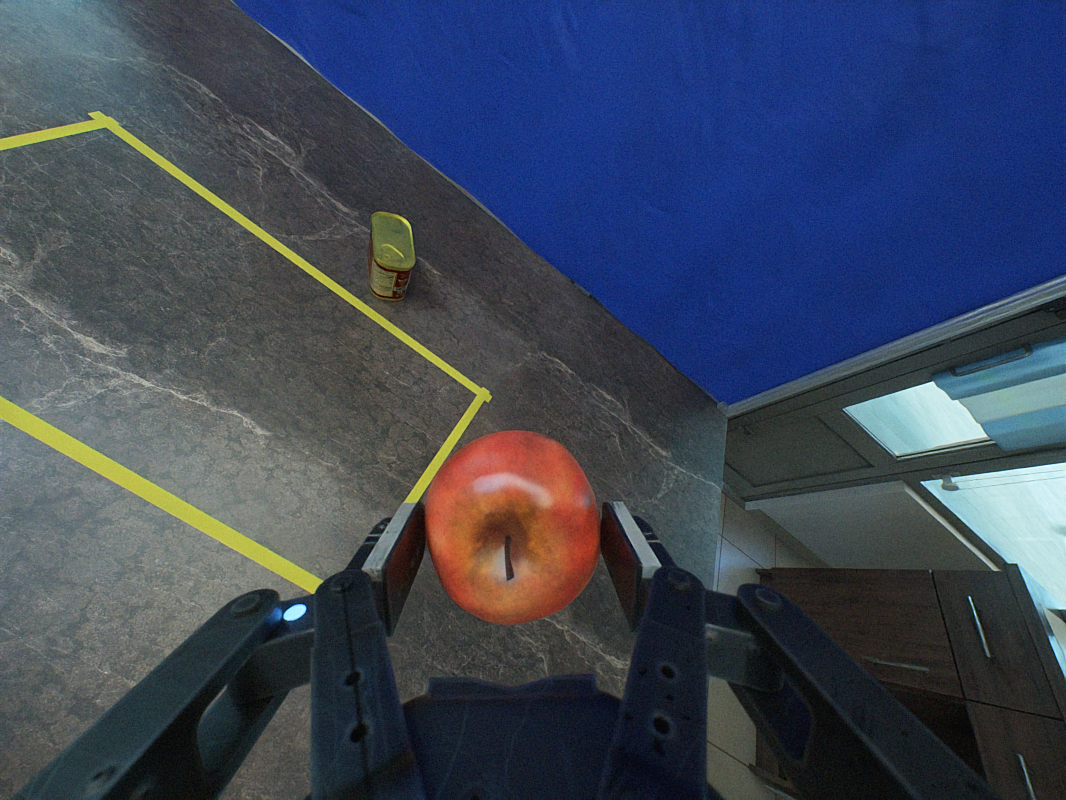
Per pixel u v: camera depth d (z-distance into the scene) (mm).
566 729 55
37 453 320
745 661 78
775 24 422
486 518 112
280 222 522
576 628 484
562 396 643
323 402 450
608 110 542
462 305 619
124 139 466
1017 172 425
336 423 447
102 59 496
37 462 318
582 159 605
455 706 58
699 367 822
